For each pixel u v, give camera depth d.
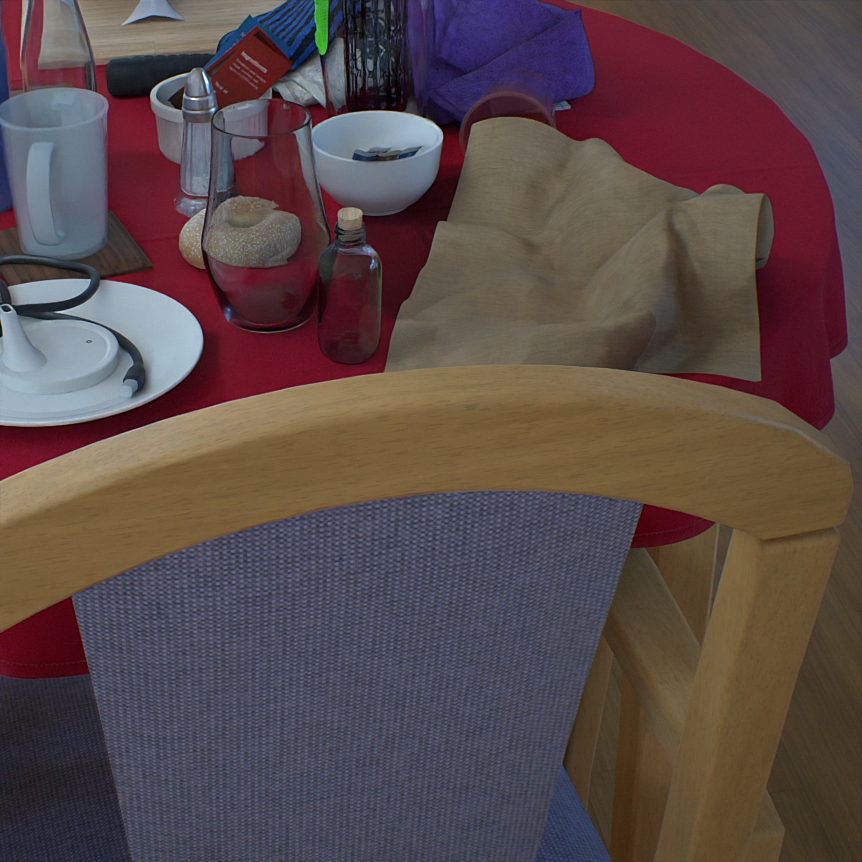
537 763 0.948
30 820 1.272
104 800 1.281
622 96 1.635
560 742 0.946
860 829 1.890
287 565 0.809
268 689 0.858
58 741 1.339
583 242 1.350
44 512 0.758
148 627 0.818
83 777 1.304
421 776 0.926
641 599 1.241
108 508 0.763
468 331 1.246
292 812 0.922
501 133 1.452
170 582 0.804
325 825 0.934
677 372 1.220
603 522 0.843
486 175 1.434
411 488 0.793
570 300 1.302
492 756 0.930
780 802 1.936
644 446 0.807
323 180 1.430
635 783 1.465
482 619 0.858
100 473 0.758
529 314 1.279
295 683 0.859
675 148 1.533
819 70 3.740
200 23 1.799
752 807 1.002
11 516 0.759
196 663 0.838
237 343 1.281
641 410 0.792
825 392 1.333
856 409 2.616
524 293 1.302
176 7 1.842
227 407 0.774
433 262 1.366
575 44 1.611
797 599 0.900
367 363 1.250
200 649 0.832
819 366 1.323
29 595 0.787
